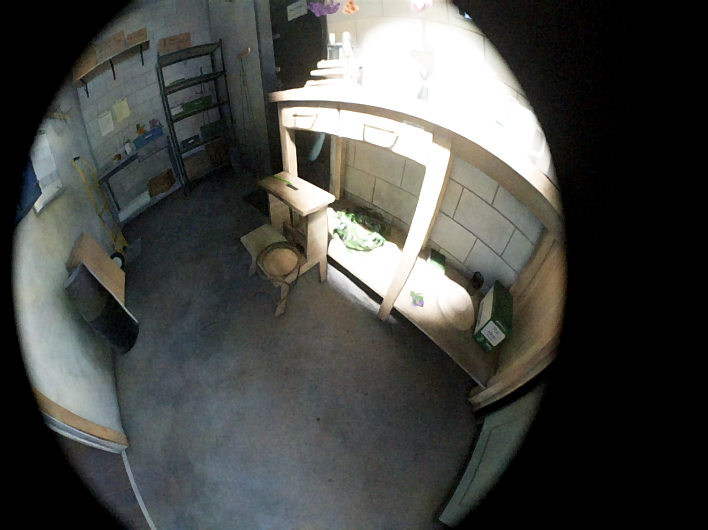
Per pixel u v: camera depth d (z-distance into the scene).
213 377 0.793
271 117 1.695
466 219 0.716
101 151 1.335
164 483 0.410
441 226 0.885
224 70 1.687
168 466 0.476
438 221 0.890
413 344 0.794
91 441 0.281
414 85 0.595
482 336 0.529
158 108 1.670
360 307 0.982
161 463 0.476
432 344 0.767
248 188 2.082
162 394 0.714
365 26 0.542
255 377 0.793
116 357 0.817
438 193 0.423
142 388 0.717
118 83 1.021
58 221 0.532
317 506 0.403
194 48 1.254
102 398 0.513
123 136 1.423
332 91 0.493
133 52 0.867
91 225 1.071
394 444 0.518
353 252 1.045
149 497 0.327
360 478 0.457
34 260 0.261
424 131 0.356
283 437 0.613
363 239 0.996
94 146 1.212
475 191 0.602
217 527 0.317
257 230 1.079
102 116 1.099
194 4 0.931
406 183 0.973
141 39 0.768
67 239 0.635
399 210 1.109
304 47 1.029
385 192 1.138
